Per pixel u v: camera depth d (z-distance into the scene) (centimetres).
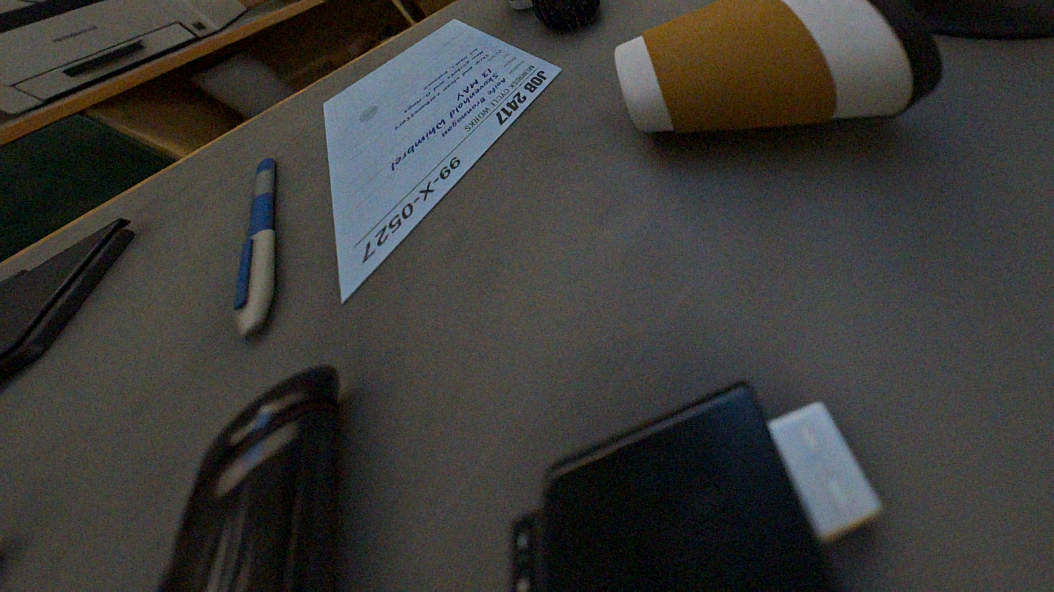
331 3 142.0
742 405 5.8
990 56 11.6
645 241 9.8
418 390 8.3
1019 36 11.8
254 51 125.8
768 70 9.2
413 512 6.7
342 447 7.8
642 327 8.1
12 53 68.5
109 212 20.7
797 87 8.9
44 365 12.3
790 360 6.9
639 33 20.2
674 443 5.6
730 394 5.9
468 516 6.4
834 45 8.7
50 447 9.8
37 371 12.2
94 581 7.2
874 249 8.0
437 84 22.2
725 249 9.0
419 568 6.1
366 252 12.3
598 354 7.9
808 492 5.1
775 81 9.1
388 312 10.2
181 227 17.1
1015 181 8.4
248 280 11.7
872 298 7.3
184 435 9.0
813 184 9.7
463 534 6.2
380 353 9.3
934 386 6.1
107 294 14.6
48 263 15.9
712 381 7.0
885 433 5.8
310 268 12.5
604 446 5.9
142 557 7.2
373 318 10.2
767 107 9.4
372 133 19.3
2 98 68.6
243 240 14.9
